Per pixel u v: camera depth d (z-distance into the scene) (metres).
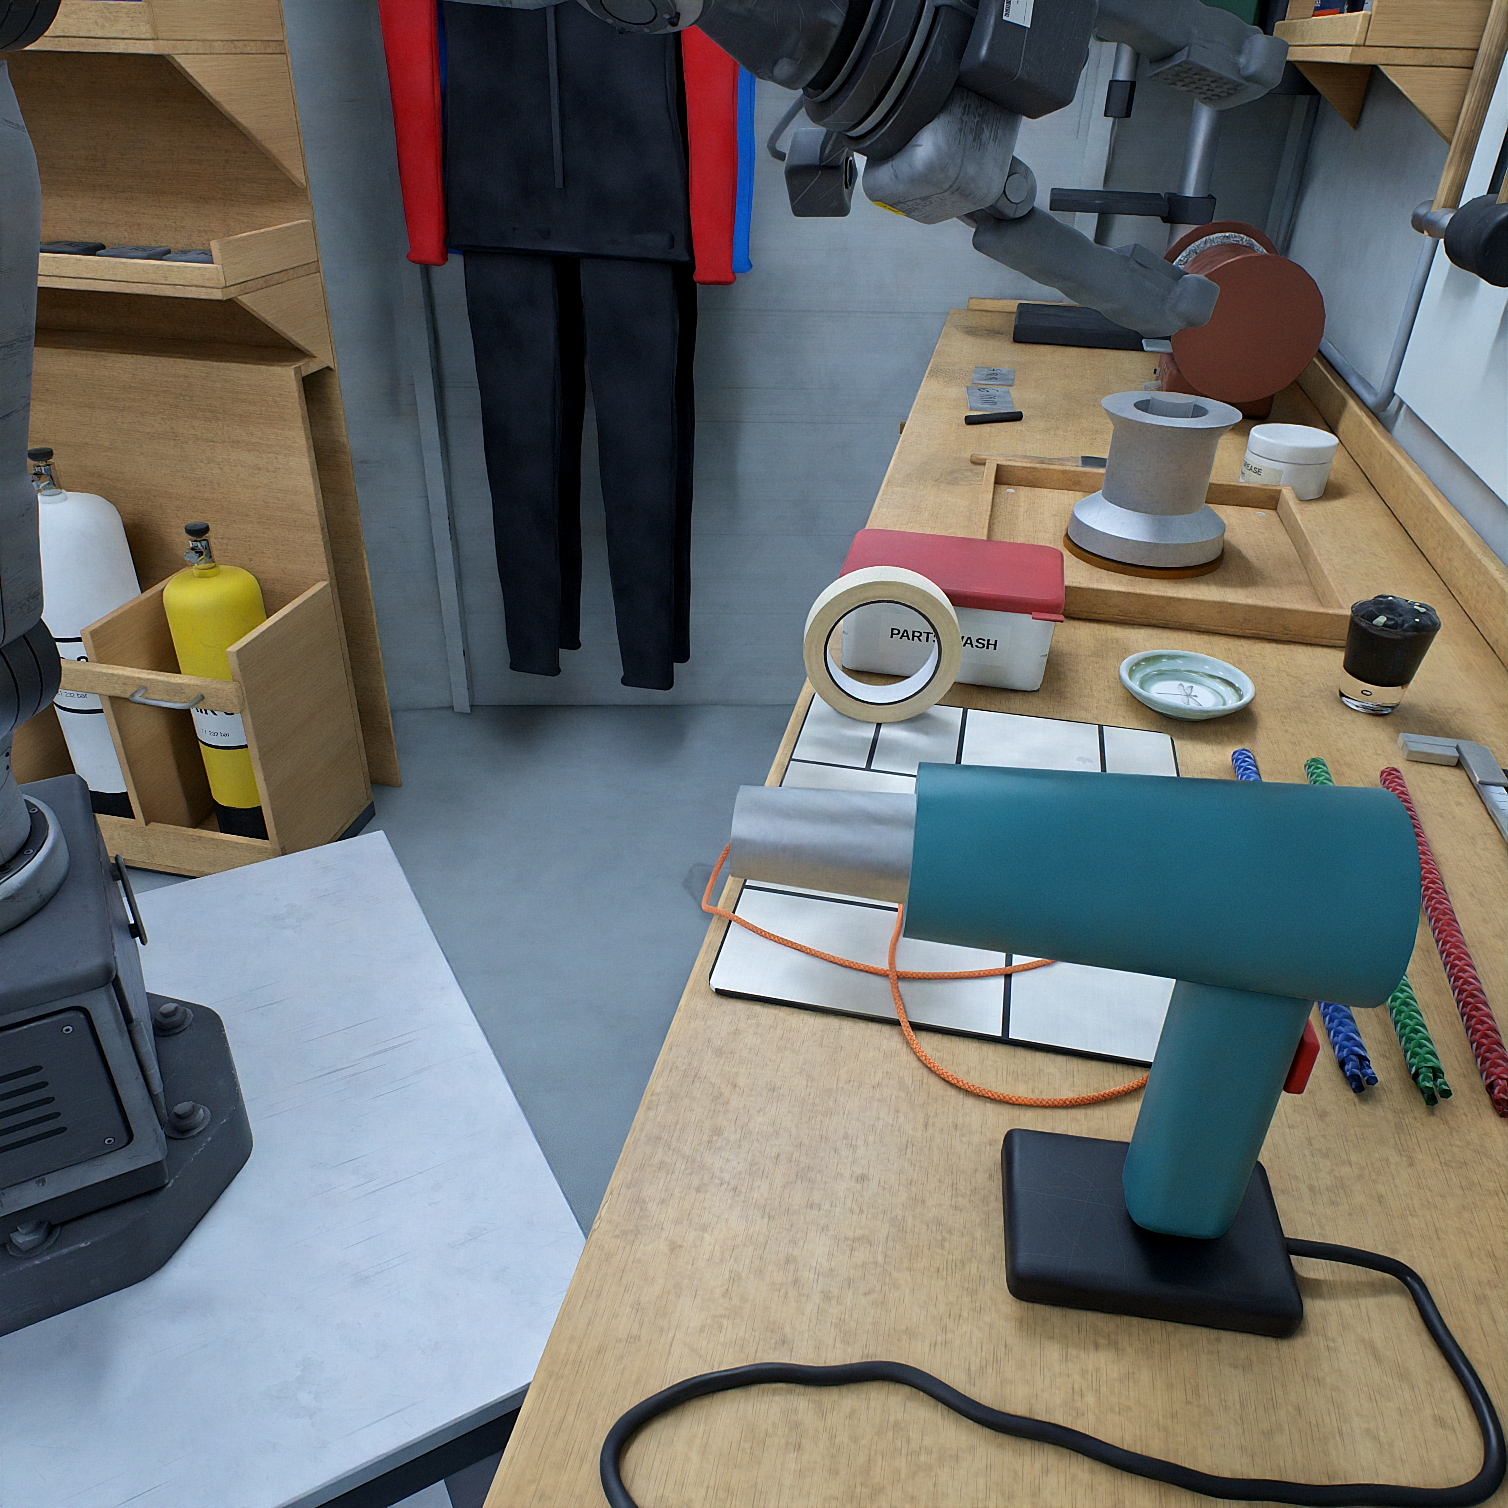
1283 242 1.999
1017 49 0.352
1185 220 1.872
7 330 0.450
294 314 1.833
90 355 1.912
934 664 0.821
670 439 2.016
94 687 1.865
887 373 2.354
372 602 2.186
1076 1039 0.579
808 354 2.327
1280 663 0.950
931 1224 0.490
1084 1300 0.452
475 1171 0.736
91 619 1.941
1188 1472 0.401
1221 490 1.253
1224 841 0.362
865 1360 0.439
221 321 1.963
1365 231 1.579
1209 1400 0.429
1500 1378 0.439
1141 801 0.373
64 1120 0.604
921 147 0.373
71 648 1.953
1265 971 0.366
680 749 2.550
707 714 2.685
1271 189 2.212
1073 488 1.285
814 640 0.812
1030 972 0.620
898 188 0.392
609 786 2.417
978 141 0.376
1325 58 1.310
